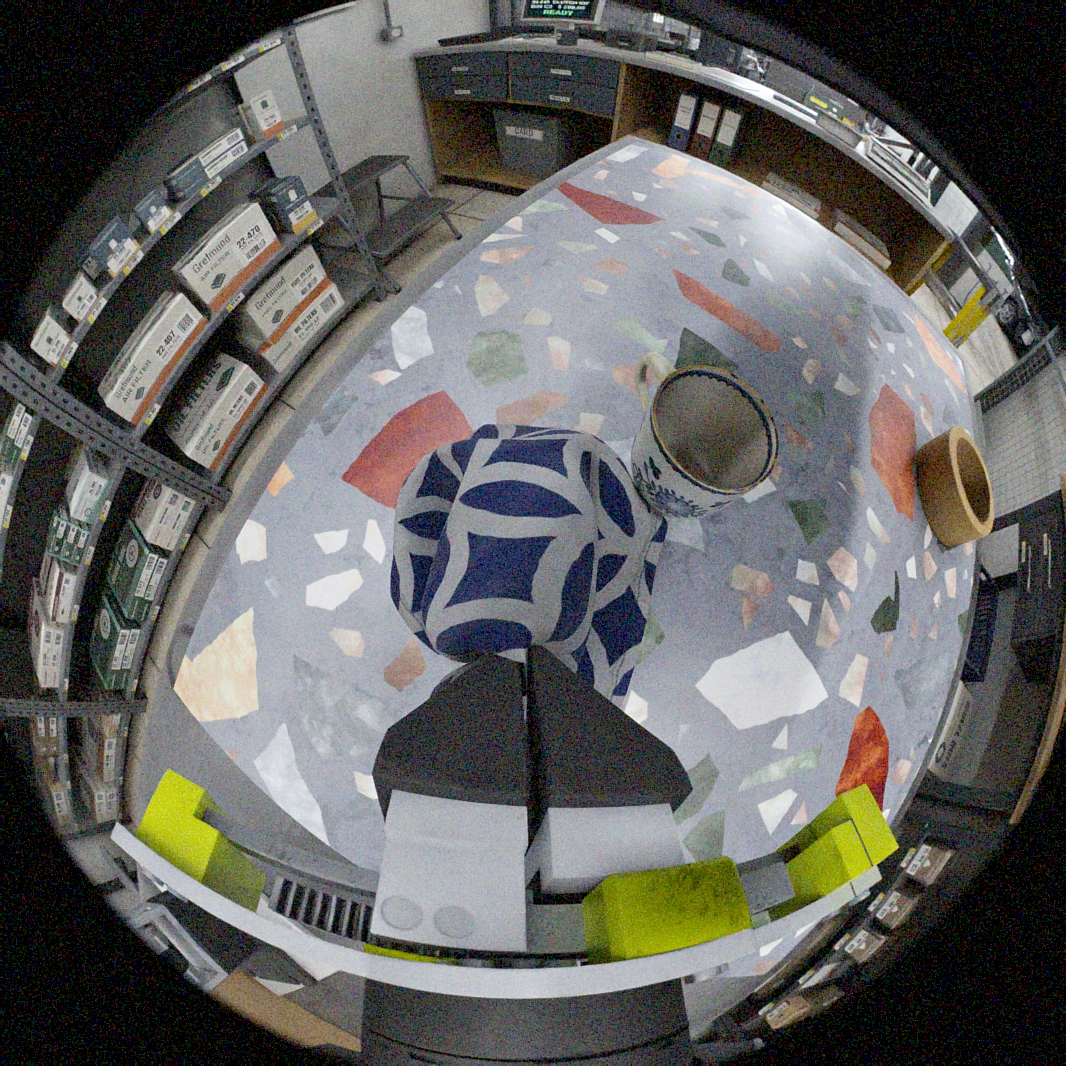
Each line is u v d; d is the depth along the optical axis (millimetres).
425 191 1199
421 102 1000
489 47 612
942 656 195
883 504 224
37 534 538
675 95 872
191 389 982
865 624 205
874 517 222
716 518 221
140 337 596
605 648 204
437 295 259
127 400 604
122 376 553
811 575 213
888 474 230
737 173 951
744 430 181
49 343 249
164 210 361
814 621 206
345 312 1221
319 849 174
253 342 1047
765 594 211
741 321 256
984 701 655
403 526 200
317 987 125
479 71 763
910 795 168
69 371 488
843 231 874
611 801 58
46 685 419
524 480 147
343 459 229
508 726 74
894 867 585
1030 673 389
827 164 776
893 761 178
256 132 420
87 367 578
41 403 290
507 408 236
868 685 195
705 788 186
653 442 162
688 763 190
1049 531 360
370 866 172
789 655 202
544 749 69
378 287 1279
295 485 226
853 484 227
